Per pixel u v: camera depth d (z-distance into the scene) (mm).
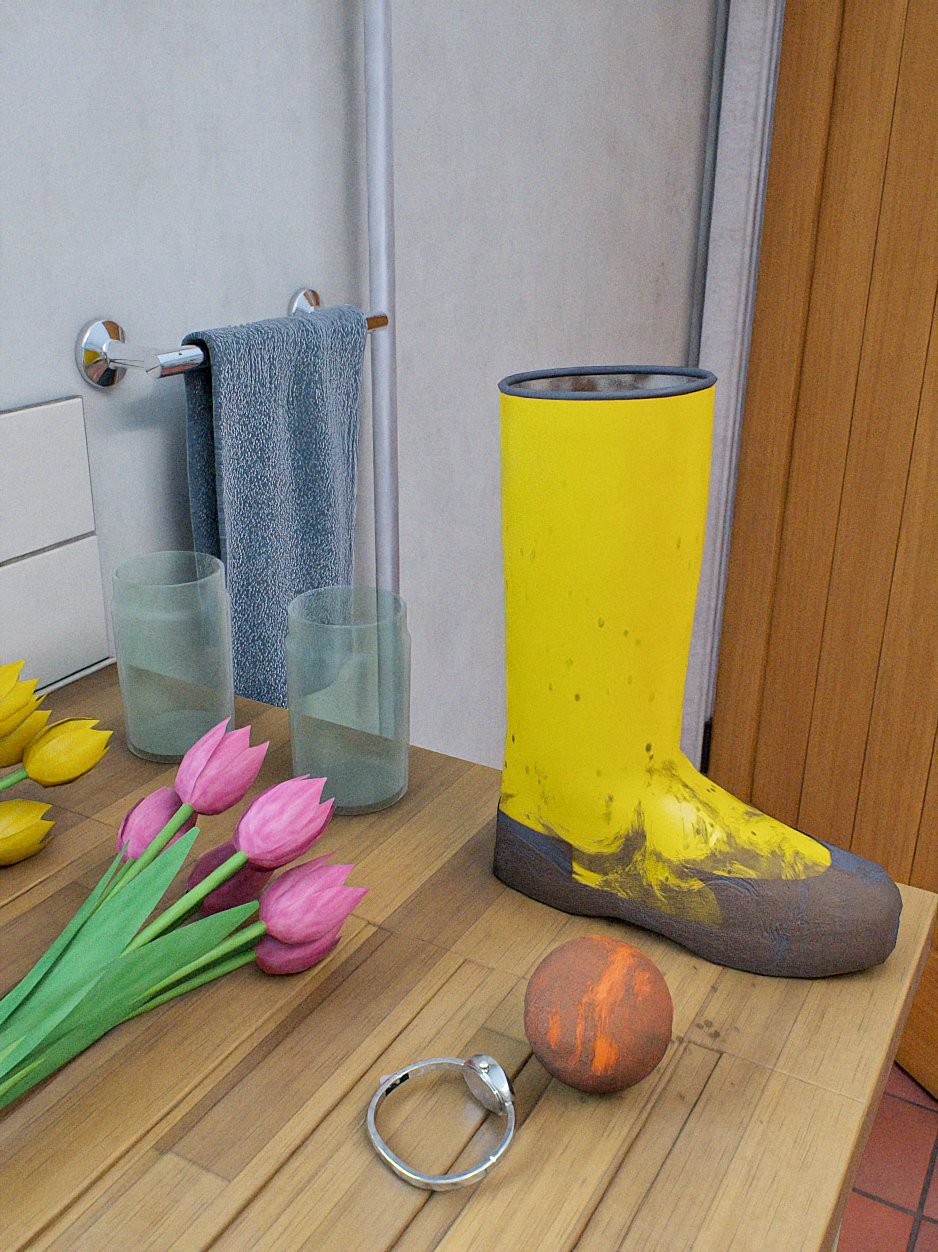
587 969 476
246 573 907
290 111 968
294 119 974
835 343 1708
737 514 1958
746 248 1817
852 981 567
